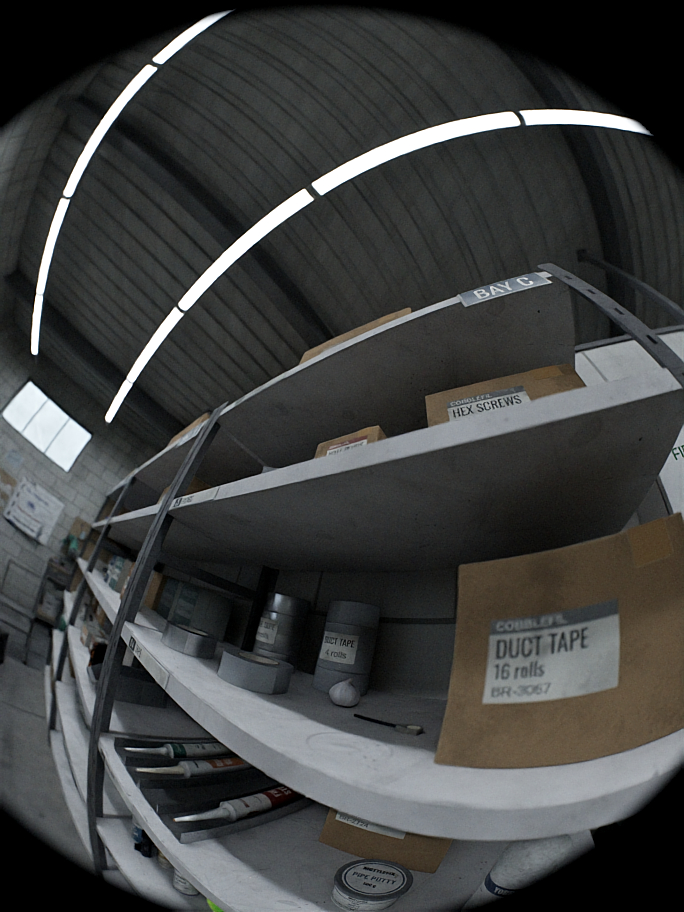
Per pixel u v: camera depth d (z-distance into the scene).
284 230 1.363
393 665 0.487
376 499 0.351
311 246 1.435
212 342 2.251
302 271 1.607
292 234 1.385
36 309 1.398
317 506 0.401
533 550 0.410
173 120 0.482
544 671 0.124
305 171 0.970
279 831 0.149
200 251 1.497
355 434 0.427
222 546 0.767
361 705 0.329
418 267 1.425
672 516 0.094
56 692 0.520
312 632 0.658
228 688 0.289
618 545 0.133
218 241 1.256
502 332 0.407
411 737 0.190
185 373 2.625
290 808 0.220
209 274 1.306
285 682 0.345
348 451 0.326
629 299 0.730
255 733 0.166
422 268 1.416
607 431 0.164
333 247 1.436
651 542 0.106
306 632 0.668
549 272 0.281
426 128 0.561
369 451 0.304
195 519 0.601
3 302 1.353
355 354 0.540
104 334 2.242
